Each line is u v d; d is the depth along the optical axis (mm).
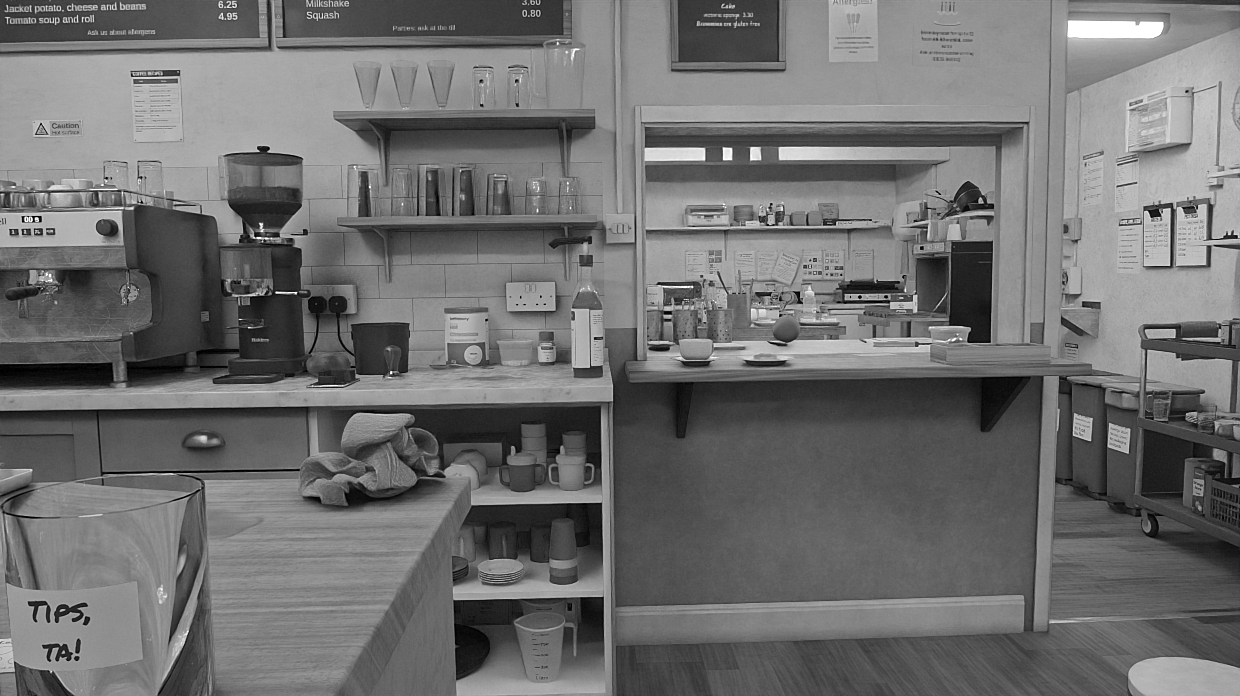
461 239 2594
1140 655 2566
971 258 5477
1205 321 3771
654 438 2669
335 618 588
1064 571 3315
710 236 8235
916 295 5589
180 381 2220
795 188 8223
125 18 2491
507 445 2640
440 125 2482
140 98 2522
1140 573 3274
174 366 2563
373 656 565
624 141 2585
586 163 2587
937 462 2707
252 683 492
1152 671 1528
